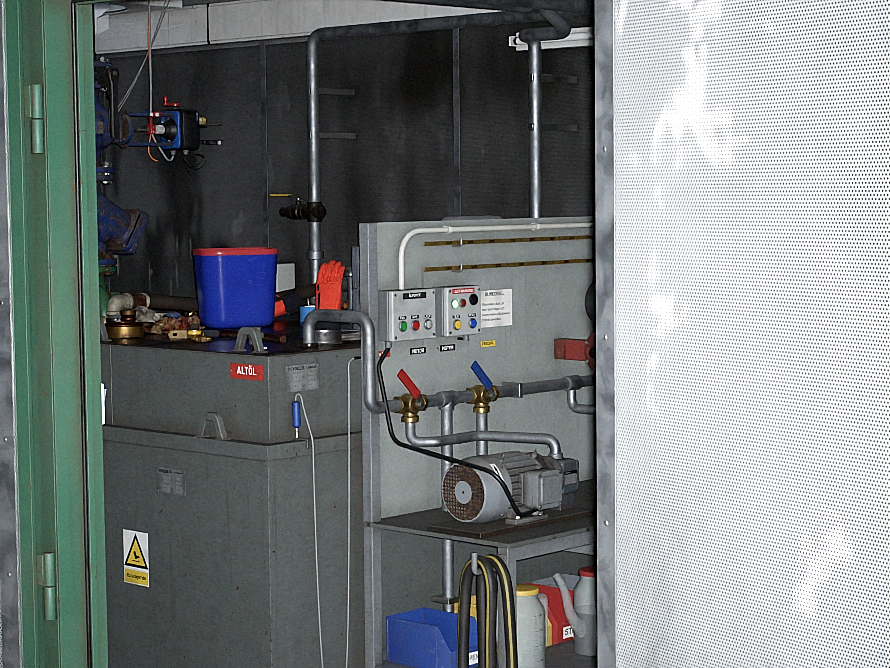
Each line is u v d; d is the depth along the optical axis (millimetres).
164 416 5385
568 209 6475
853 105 2099
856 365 2115
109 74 6501
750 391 2265
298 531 5110
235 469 5110
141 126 7975
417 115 6917
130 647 5465
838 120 2120
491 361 5585
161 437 5301
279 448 5040
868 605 2118
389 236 5258
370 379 5139
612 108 2458
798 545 2208
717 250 2302
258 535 5064
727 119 2275
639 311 2434
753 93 2234
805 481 2193
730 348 2291
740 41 2249
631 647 2483
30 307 3503
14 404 3410
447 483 5080
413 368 5349
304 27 7196
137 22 7792
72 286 3486
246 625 5119
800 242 2180
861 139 2092
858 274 2106
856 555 2130
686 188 2345
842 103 2113
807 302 2176
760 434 2253
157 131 6866
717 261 2303
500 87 6644
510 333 5641
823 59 2135
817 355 2166
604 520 2516
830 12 2122
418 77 6902
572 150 6448
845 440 2135
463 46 6747
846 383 2130
